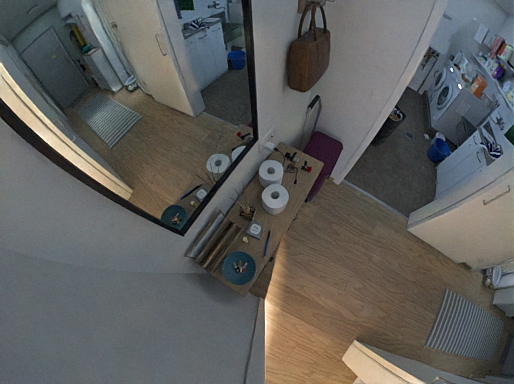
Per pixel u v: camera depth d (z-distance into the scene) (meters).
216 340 0.374
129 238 0.373
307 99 1.148
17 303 0.068
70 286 0.186
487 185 0.630
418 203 1.636
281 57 0.562
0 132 0.071
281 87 0.700
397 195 1.693
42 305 0.105
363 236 1.545
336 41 0.740
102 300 0.229
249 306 0.923
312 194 1.464
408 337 1.056
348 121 1.133
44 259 0.171
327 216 1.649
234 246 0.805
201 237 0.703
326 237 1.567
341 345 1.140
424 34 0.425
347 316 1.252
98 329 0.162
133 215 0.358
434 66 1.914
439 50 1.542
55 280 0.163
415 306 1.185
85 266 0.268
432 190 1.688
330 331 1.210
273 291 1.397
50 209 0.173
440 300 1.147
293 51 0.532
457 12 0.878
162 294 0.437
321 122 1.290
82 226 0.241
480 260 0.991
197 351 0.283
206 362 0.261
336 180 1.735
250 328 0.593
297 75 0.605
